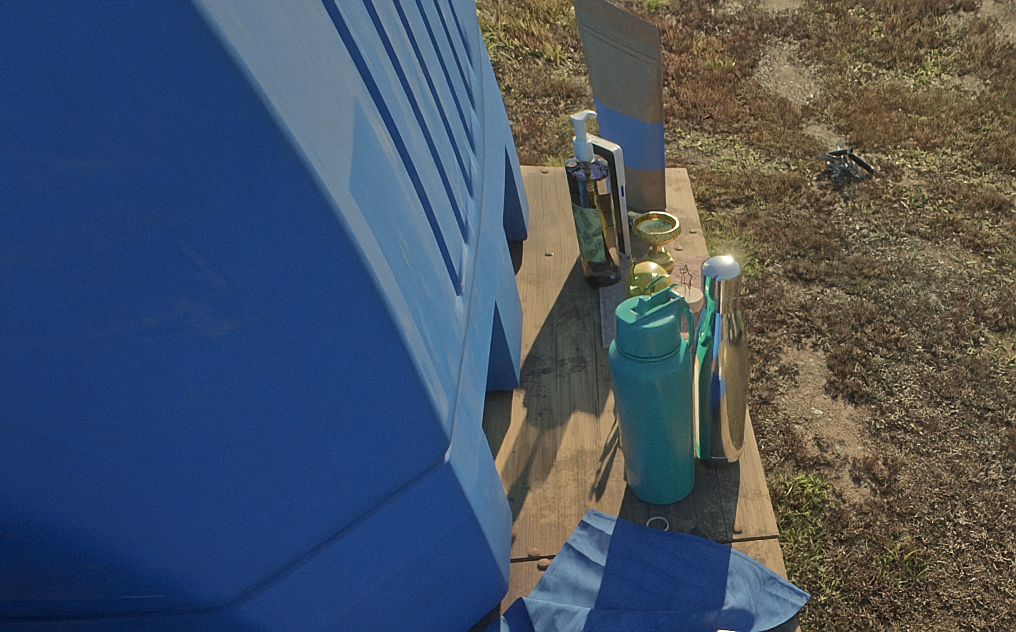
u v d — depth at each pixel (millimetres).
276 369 345
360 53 440
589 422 834
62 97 283
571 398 859
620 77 1033
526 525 732
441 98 602
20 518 322
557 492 763
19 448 308
